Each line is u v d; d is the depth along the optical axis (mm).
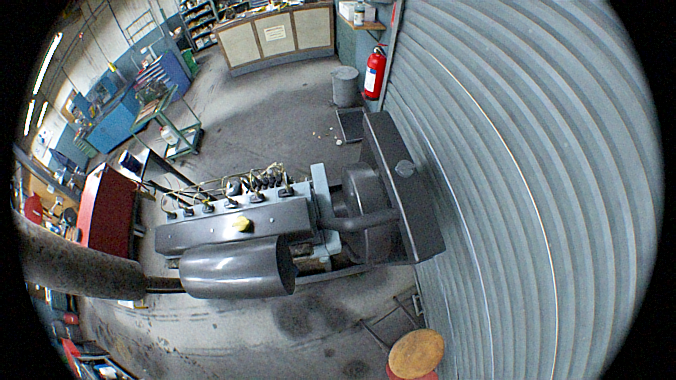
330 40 2401
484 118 501
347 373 959
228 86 2405
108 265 214
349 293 1262
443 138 770
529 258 360
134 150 1975
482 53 402
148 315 984
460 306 738
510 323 383
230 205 689
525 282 358
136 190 526
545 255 295
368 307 1210
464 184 687
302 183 749
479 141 555
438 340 607
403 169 548
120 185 447
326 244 799
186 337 977
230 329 1087
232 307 1178
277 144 1851
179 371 756
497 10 251
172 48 1831
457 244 770
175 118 2187
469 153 624
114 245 354
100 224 302
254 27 1890
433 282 1021
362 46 1543
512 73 324
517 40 252
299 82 2318
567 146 214
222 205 708
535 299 298
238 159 1785
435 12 503
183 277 361
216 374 847
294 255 620
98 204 307
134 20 912
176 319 1044
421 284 1211
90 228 244
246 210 618
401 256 600
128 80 1732
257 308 1192
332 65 2507
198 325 1060
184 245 551
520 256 398
